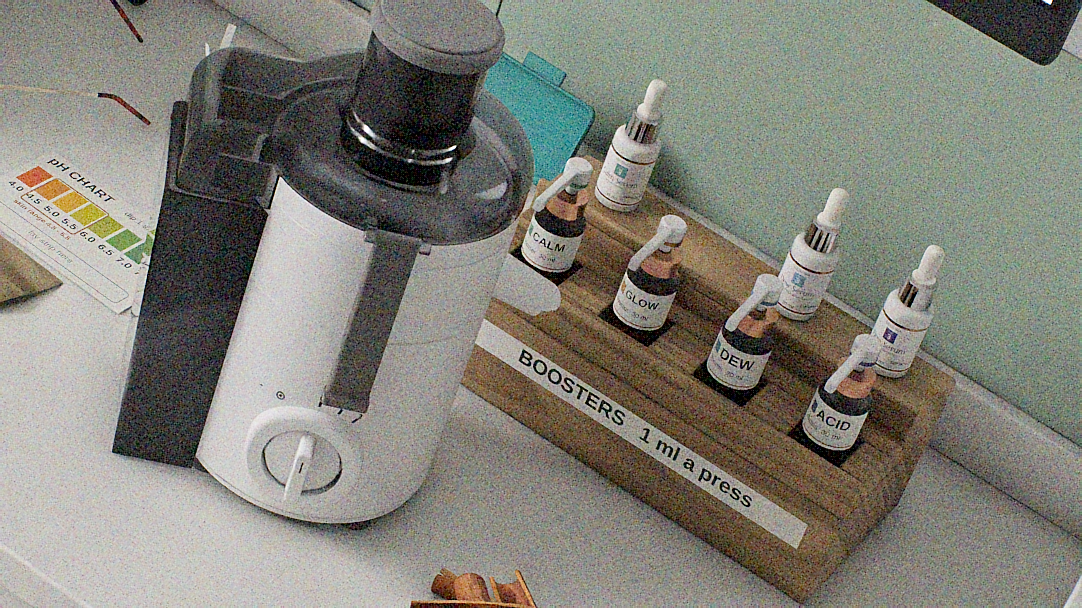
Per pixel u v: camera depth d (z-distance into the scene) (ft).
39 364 6.774
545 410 7.038
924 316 6.869
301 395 6.390
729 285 7.066
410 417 6.481
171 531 6.482
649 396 6.869
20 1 7.837
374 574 6.559
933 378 7.013
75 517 6.432
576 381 6.956
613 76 7.579
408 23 6.103
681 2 7.394
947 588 7.076
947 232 7.264
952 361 7.397
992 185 7.153
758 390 6.932
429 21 6.131
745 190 7.510
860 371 6.744
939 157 7.196
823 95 7.292
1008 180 7.126
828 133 7.326
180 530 6.493
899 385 6.954
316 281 6.233
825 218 6.909
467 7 6.212
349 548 6.600
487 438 7.020
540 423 7.060
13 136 7.389
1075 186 7.043
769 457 6.764
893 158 7.261
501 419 7.087
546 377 6.996
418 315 6.280
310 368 6.347
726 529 6.903
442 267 6.217
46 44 7.724
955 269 7.293
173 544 6.454
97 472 6.558
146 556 6.403
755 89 7.383
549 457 7.031
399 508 6.747
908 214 7.300
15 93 7.526
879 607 6.954
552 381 6.992
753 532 6.868
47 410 6.665
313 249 6.201
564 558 6.775
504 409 7.099
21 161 7.322
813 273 6.948
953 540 7.220
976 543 7.236
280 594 6.429
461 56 6.080
